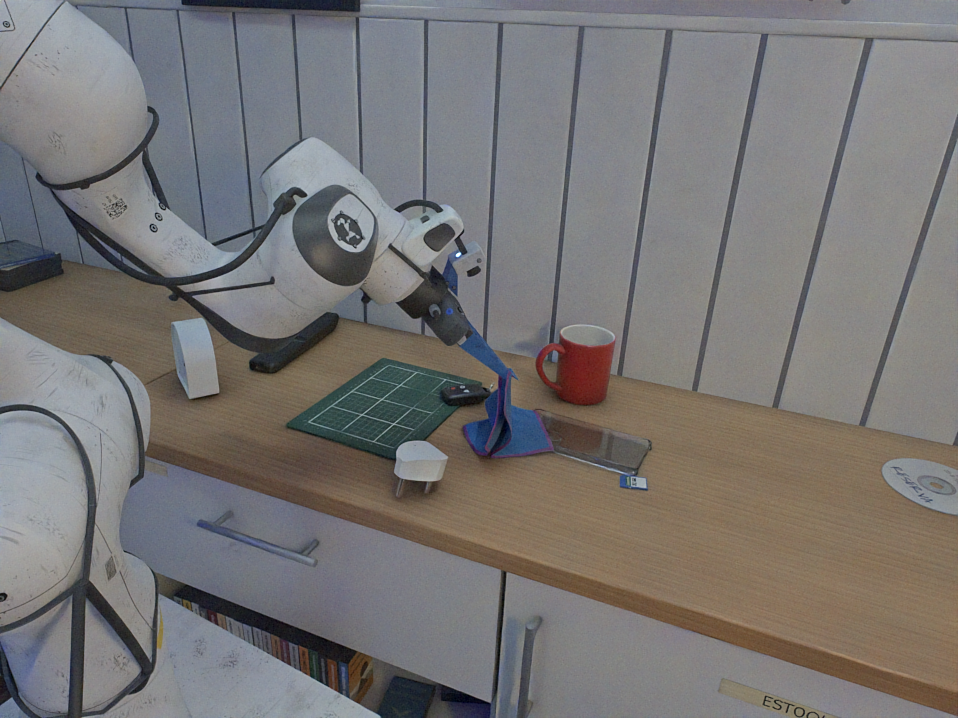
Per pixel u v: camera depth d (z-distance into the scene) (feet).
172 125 4.111
